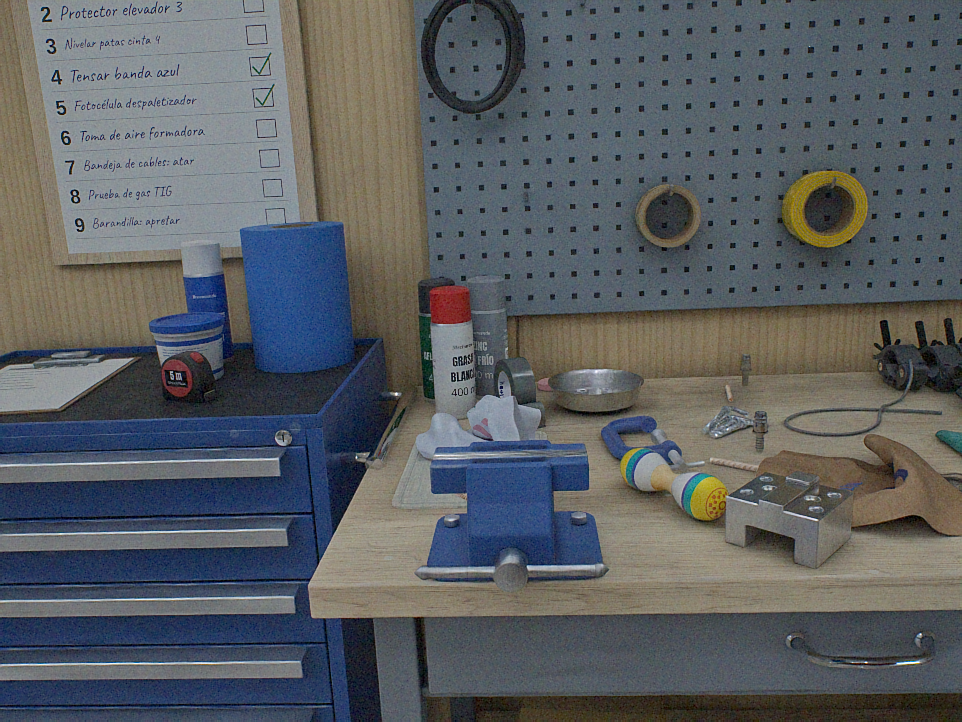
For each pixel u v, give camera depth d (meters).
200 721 1.128
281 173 1.431
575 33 1.346
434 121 1.390
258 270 1.276
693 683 0.875
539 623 0.868
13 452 1.082
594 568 0.711
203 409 1.129
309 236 1.263
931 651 0.818
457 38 1.357
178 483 1.075
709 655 0.866
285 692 1.141
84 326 1.533
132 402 1.180
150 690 1.152
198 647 1.132
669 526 0.896
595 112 1.373
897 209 1.384
